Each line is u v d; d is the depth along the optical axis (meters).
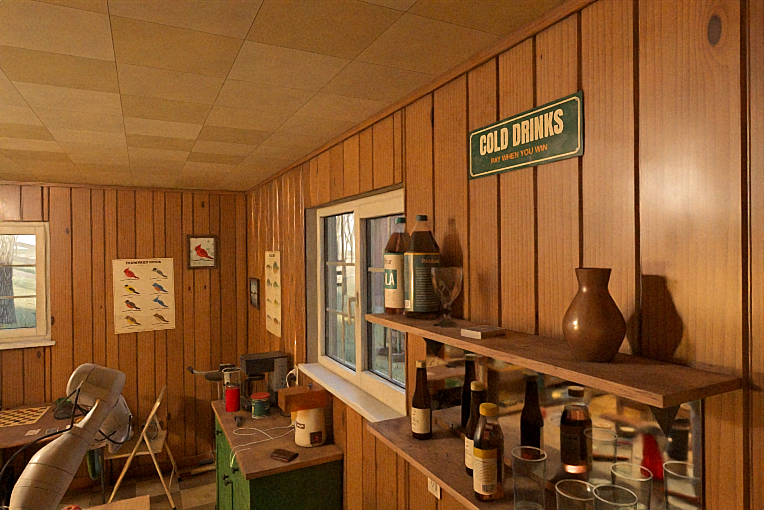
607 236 0.977
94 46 1.260
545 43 1.121
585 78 1.021
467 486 1.140
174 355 4.045
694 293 0.824
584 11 1.021
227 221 4.242
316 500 2.240
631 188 0.928
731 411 0.774
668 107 0.861
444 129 1.497
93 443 1.477
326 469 2.262
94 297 3.783
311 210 2.835
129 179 3.545
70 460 1.003
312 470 2.231
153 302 3.971
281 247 3.261
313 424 2.346
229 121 1.998
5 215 3.527
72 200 3.717
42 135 2.201
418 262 1.404
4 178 3.439
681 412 0.841
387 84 1.572
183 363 4.083
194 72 1.450
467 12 1.100
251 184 3.875
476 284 1.361
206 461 3.512
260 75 1.480
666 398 0.672
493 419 1.293
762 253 0.734
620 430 0.949
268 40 1.235
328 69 1.437
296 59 1.359
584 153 1.025
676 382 0.734
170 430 4.031
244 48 1.282
